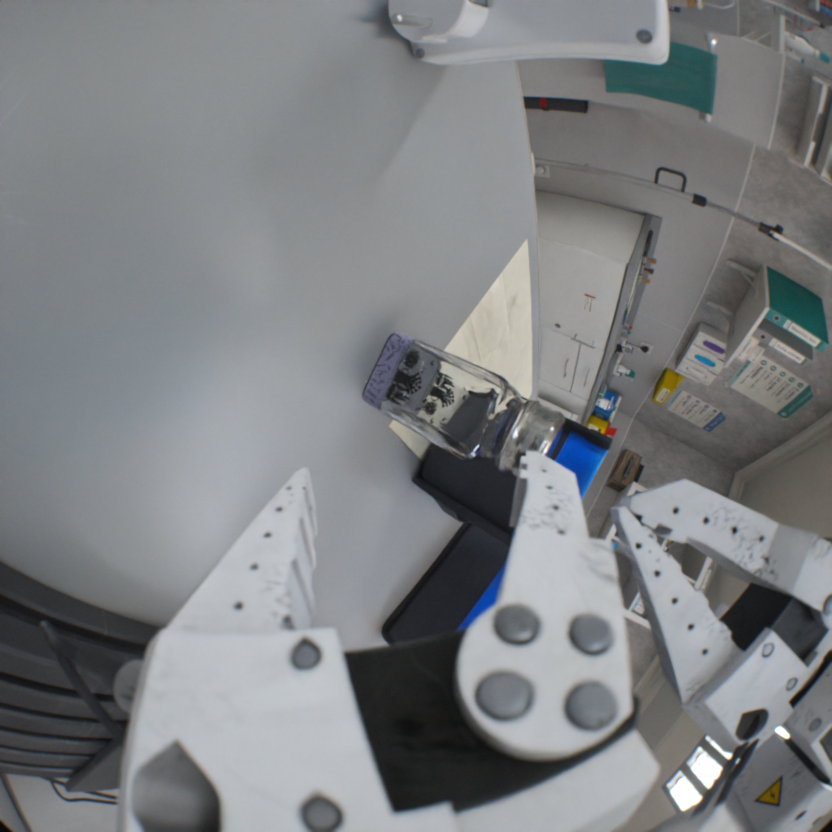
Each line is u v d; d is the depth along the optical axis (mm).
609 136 862
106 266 62
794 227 556
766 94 242
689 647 54
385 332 176
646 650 1588
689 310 1270
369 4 65
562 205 1207
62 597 68
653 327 1539
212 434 117
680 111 488
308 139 90
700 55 272
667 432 2187
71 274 54
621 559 1965
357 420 190
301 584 60
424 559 453
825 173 229
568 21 52
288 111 78
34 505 60
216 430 118
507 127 168
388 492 263
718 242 888
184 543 122
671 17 477
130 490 93
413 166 133
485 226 204
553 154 1094
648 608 72
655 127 704
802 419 1055
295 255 113
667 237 1063
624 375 2051
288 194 97
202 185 73
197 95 54
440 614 452
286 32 57
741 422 1495
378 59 86
